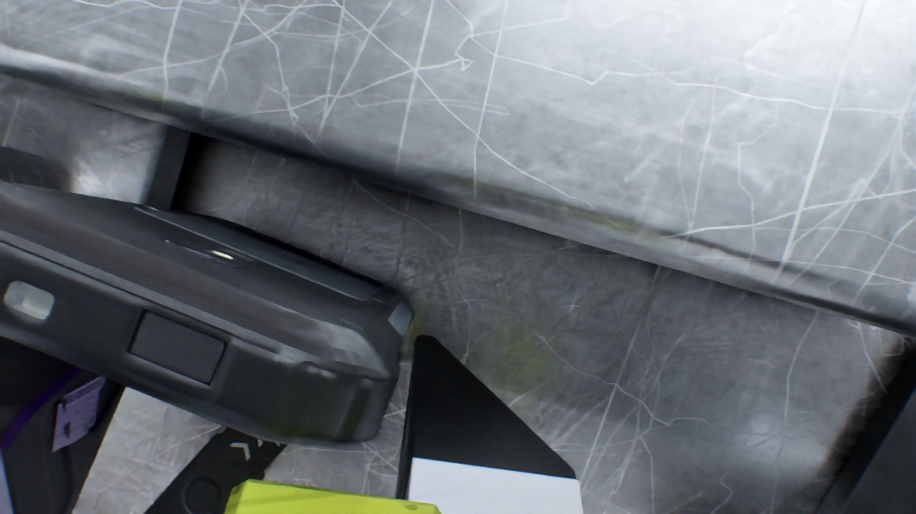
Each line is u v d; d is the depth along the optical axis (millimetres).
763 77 141
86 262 84
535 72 140
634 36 141
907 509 209
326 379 85
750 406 217
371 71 140
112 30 138
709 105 141
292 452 214
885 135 142
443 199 146
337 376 86
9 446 106
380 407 93
